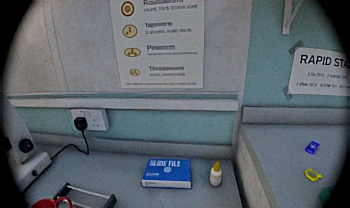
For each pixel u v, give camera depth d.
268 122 0.531
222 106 0.531
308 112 0.497
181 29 0.469
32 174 0.492
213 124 0.582
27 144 0.502
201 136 0.609
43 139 0.717
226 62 0.492
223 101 0.524
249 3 0.418
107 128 0.633
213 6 0.435
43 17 0.502
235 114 0.557
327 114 0.488
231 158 0.633
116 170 0.578
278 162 0.362
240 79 0.507
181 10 0.448
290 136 0.456
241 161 0.529
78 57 0.548
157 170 0.528
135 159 0.632
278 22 0.425
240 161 0.541
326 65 0.444
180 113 0.582
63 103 0.613
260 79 0.497
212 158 0.621
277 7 0.410
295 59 0.455
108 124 0.640
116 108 0.590
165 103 0.554
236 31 0.454
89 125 0.621
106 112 0.623
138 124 0.625
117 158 0.640
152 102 0.559
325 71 0.452
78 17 0.492
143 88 0.563
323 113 0.489
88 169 0.581
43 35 0.530
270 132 0.484
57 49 0.545
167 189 0.496
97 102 0.589
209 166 0.582
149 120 0.611
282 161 0.363
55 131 0.707
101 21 0.490
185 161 0.562
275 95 0.510
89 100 0.590
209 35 0.468
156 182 0.492
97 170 0.577
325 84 0.468
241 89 0.519
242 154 0.521
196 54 0.492
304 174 0.317
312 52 0.438
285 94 0.504
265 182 0.330
